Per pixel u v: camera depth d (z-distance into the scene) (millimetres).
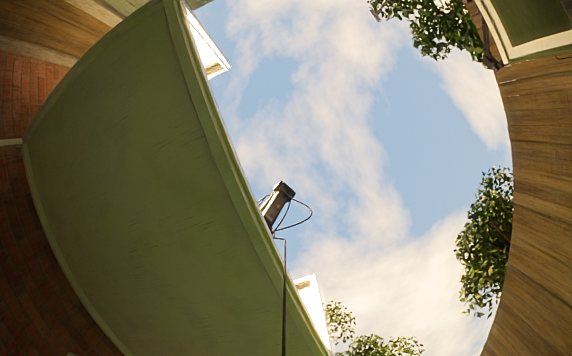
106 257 568
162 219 537
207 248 551
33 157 499
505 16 302
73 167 509
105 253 565
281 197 837
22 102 530
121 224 543
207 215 533
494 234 4247
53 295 542
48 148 494
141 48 447
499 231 3916
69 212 540
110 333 635
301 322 562
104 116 482
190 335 623
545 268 1026
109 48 440
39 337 336
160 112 484
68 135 488
